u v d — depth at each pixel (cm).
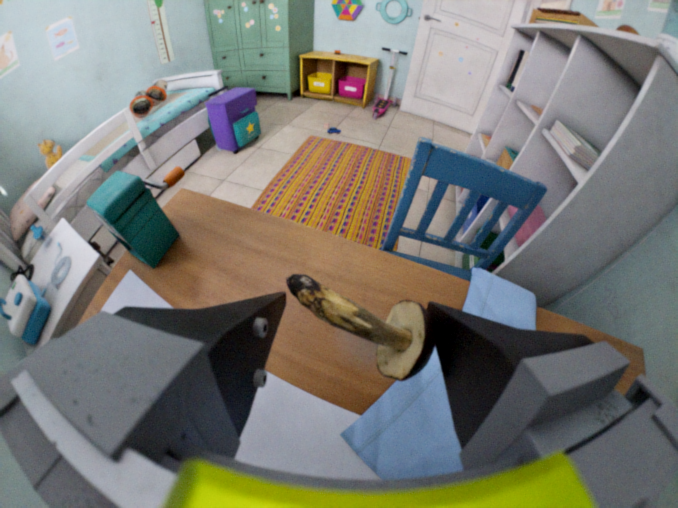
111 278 22.3
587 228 33.6
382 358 9.5
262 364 7.1
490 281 25.2
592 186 27.0
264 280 24.4
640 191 19.5
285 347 20.6
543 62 45.7
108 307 20.0
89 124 92.5
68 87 60.9
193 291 22.9
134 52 94.7
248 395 5.8
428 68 158.0
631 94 19.1
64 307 28.4
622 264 31.2
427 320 7.7
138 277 23.0
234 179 126.7
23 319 18.5
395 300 24.0
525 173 60.1
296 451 15.2
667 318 13.6
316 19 158.9
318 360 20.1
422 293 24.6
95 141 61.7
